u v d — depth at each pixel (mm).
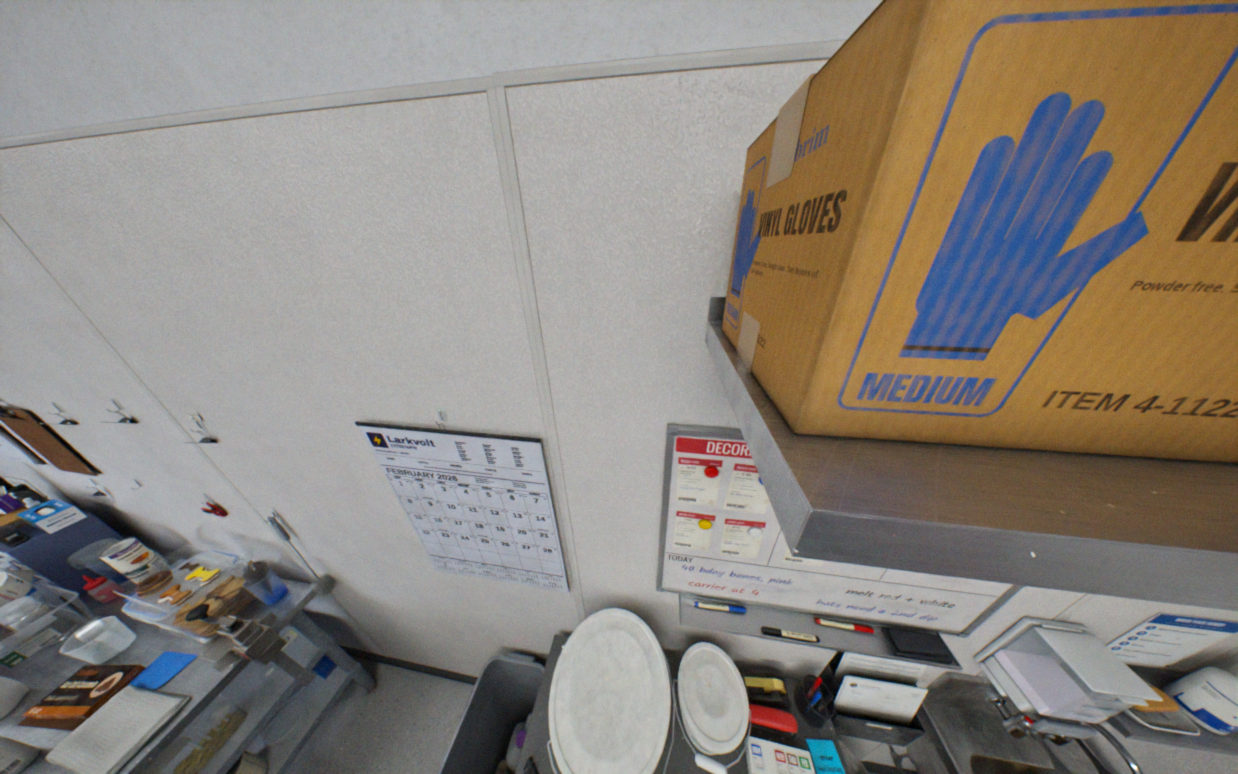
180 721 753
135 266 532
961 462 143
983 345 129
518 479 623
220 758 881
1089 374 129
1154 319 116
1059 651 549
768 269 210
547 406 535
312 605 1239
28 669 839
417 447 625
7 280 603
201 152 416
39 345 692
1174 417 132
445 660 1301
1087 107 92
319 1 319
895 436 156
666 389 483
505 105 338
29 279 592
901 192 109
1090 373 129
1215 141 91
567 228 391
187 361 633
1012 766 717
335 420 648
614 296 424
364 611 1173
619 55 304
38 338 679
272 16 331
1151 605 541
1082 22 84
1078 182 100
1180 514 114
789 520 138
